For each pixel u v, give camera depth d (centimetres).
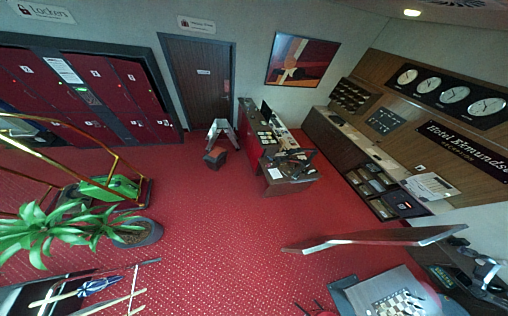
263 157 229.9
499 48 153.3
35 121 208.0
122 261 172.3
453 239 194.0
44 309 77.4
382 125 264.4
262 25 205.2
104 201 195.2
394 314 125.4
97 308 94.7
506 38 149.0
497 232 172.0
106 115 223.1
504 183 160.1
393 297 133.5
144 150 292.6
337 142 313.6
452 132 188.7
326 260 204.9
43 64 157.3
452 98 184.5
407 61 220.5
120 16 169.6
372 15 223.6
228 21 193.8
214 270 179.1
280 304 166.9
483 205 178.2
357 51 268.4
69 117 213.5
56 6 153.1
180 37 196.7
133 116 234.5
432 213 188.5
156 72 205.8
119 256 175.0
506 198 162.0
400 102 236.1
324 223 242.3
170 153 297.2
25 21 158.0
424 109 211.3
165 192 238.6
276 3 188.6
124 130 254.2
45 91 179.1
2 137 83.4
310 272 192.3
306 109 373.7
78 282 138.1
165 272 171.2
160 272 170.6
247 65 247.9
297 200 265.0
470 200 185.6
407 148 237.1
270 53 239.3
